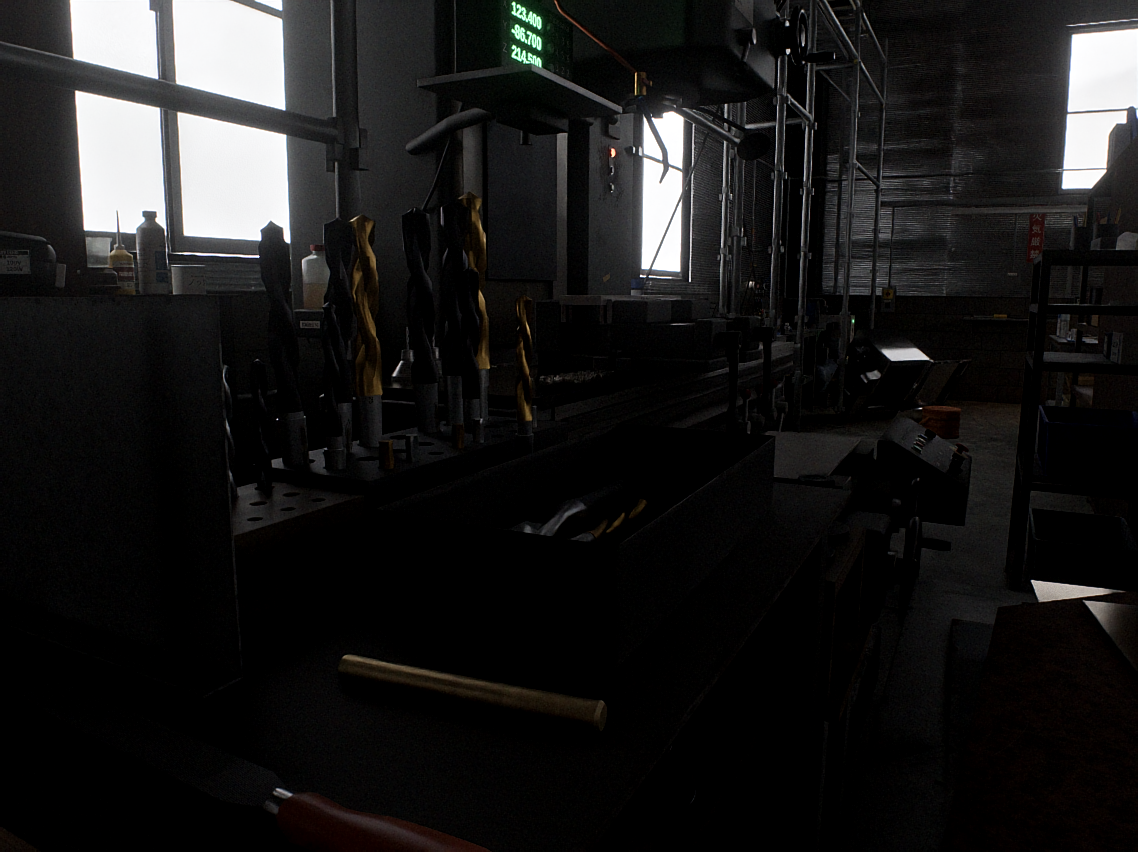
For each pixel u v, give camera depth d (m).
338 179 1.632
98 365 0.485
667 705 0.439
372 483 0.648
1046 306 2.739
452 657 0.496
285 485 0.672
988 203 8.875
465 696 0.429
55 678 0.460
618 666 0.483
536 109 1.630
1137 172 3.713
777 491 0.919
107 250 2.376
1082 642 0.605
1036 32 8.444
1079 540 3.298
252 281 2.807
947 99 8.936
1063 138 8.550
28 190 1.540
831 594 0.990
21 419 0.534
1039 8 8.397
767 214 8.878
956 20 8.777
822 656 1.006
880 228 9.457
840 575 1.021
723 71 1.976
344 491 0.657
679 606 0.579
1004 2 8.538
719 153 7.244
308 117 1.526
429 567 0.526
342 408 0.746
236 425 2.238
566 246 2.629
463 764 0.382
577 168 2.728
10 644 0.503
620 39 1.855
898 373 7.801
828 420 7.778
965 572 3.502
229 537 0.450
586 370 1.779
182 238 2.613
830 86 9.484
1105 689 0.530
